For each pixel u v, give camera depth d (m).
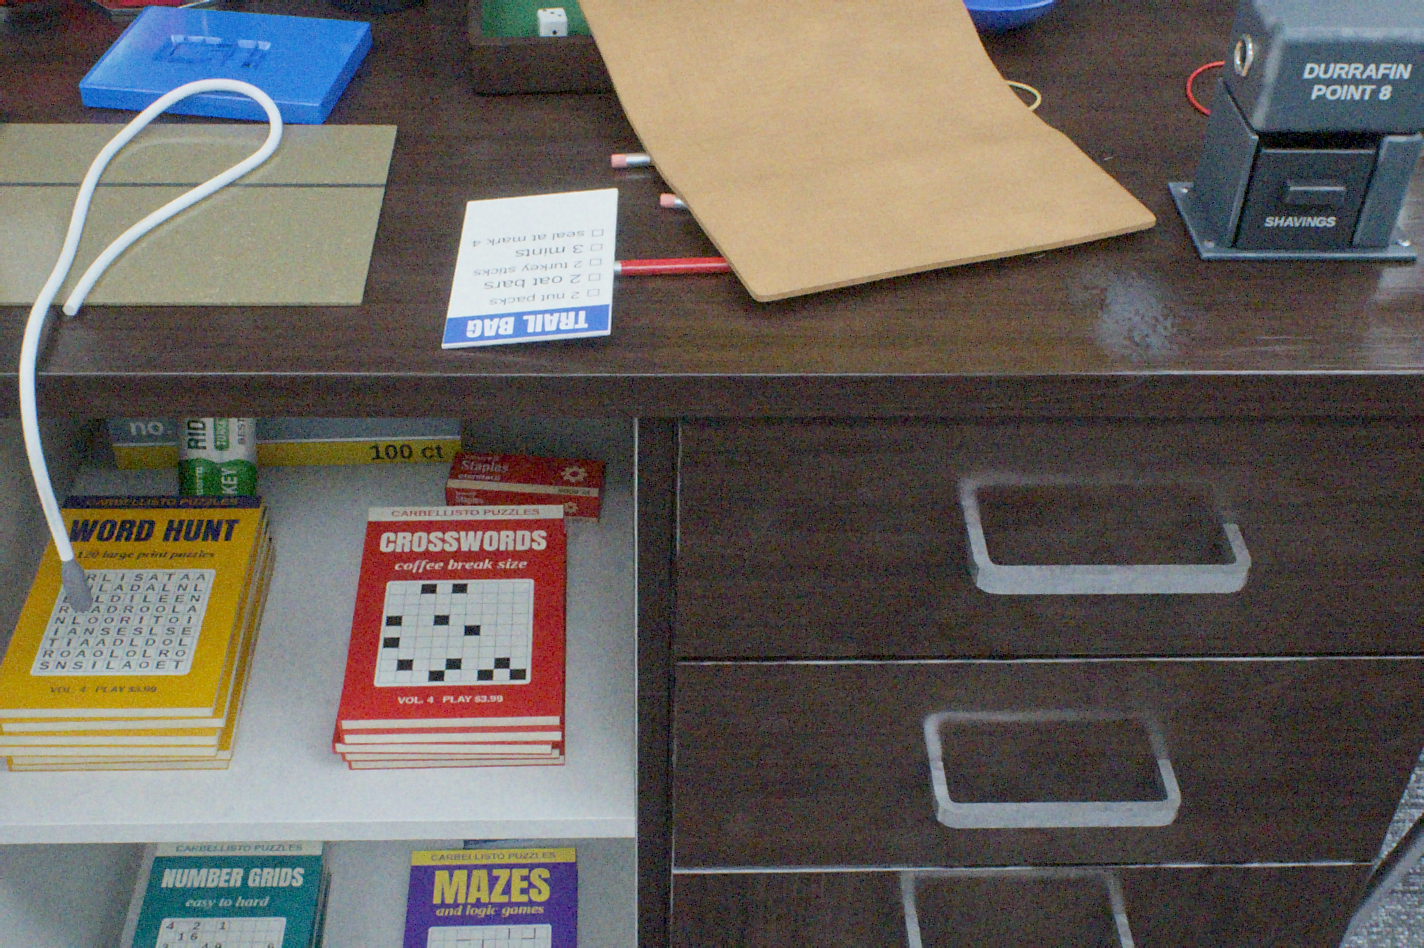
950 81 0.978
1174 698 0.954
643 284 0.837
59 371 0.773
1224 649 0.931
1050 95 0.996
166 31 1.005
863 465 0.844
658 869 1.064
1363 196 0.854
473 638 1.089
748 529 0.867
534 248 0.847
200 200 0.883
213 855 1.388
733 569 0.884
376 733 1.039
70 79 0.986
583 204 0.875
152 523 1.152
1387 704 0.962
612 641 1.155
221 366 0.779
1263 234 0.859
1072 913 1.072
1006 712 0.957
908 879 1.046
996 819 0.956
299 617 1.166
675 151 0.916
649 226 0.878
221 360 0.782
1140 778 0.994
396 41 1.031
